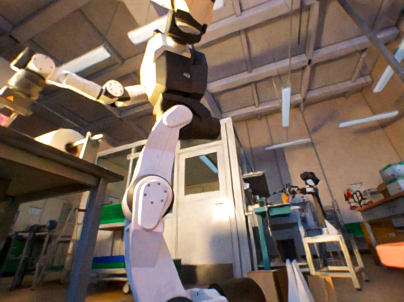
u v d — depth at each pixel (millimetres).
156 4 2961
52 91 5132
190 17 506
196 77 847
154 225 478
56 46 4009
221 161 2974
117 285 2583
